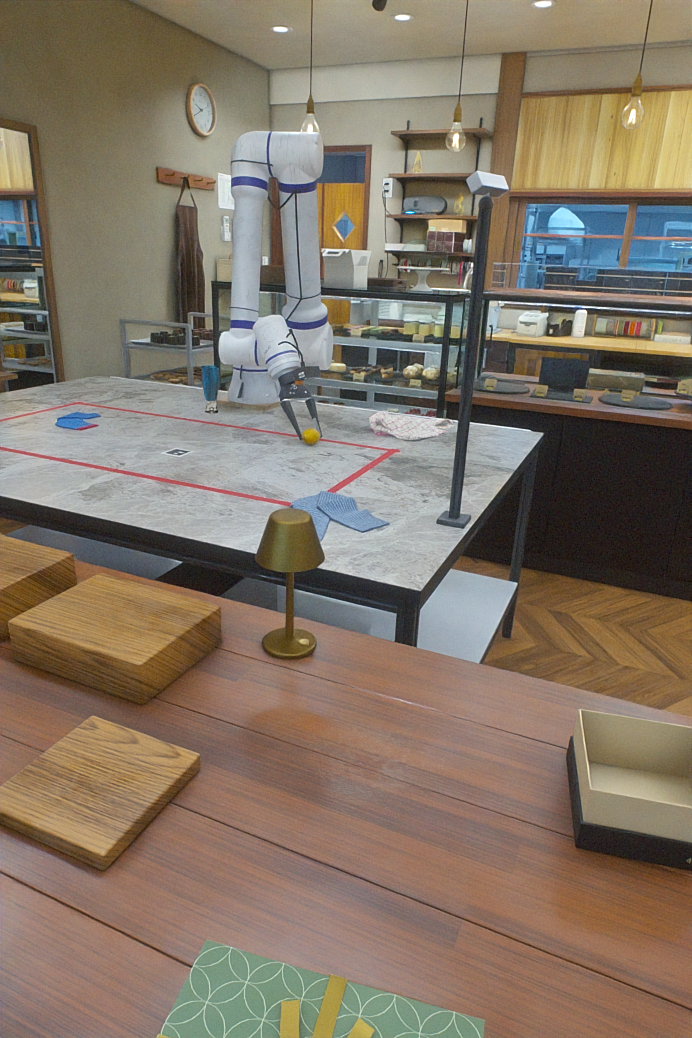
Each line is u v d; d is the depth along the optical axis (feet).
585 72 13.631
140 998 1.675
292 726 2.662
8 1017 1.622
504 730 2.689
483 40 13.264
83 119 11.436
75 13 10.923
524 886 2.017
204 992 1.514
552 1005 1.696
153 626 2.945
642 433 8.879
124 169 12.468
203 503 4.949
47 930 1.832
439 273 16.019
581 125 13.909
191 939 1.823
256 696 2.833
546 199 14.632
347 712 2.756
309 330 7.619
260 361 6.987
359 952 1.806
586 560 9.716
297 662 3.081
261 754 2.506
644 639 8.331
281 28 13.002
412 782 2.401
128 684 2.737
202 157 14.404
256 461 5.997
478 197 15.156
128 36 11.997
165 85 13.036
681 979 1.770
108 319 12.773
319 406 8.285
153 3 11.974
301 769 2.441
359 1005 1.500
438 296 9.425
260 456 6.149
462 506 5.096
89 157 11.692
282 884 1.993
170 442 6.482
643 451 8.944
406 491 5.376
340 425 7.394
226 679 2.938
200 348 11.897
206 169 14.595
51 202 11.150
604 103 13.631
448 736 2.640
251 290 6.884
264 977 1.552
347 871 2.045
